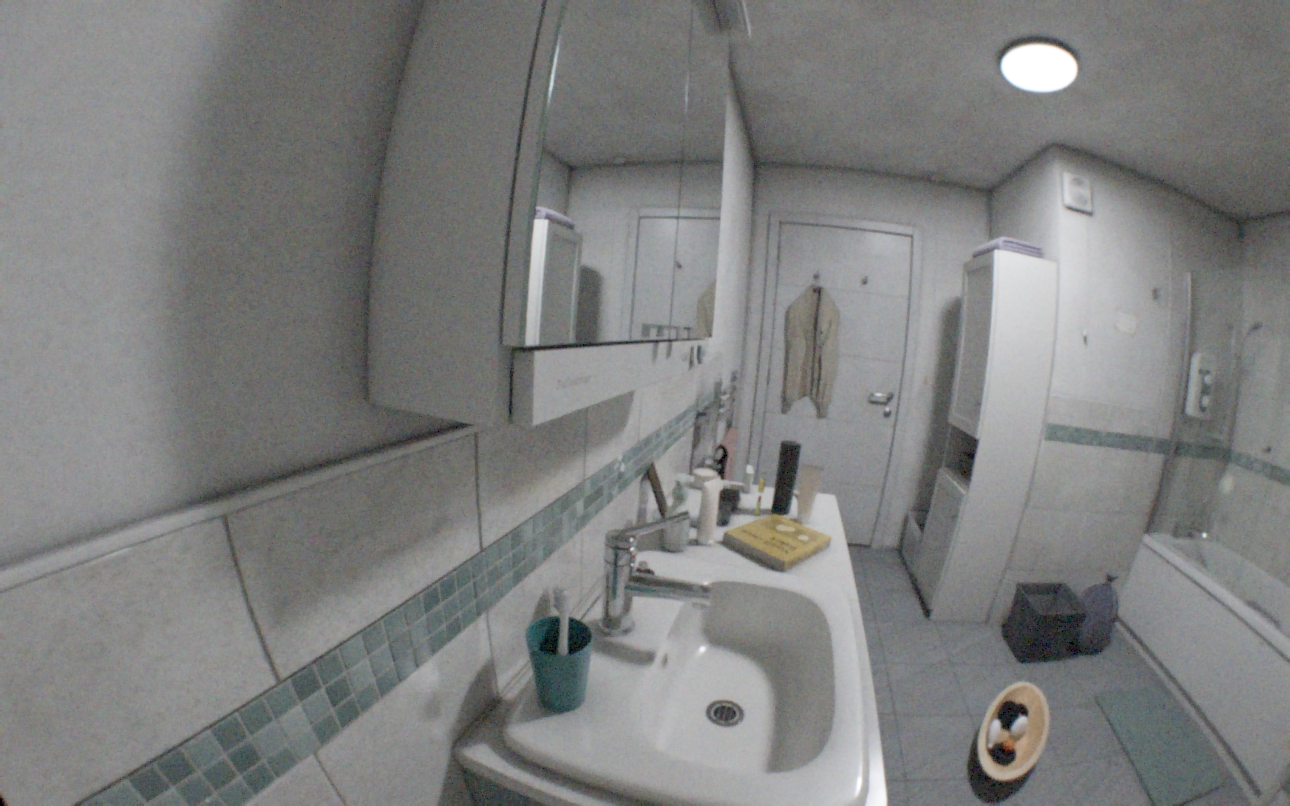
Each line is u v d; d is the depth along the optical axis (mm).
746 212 2387
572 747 380
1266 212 667
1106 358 1431
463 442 395
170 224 130
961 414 1944
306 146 201
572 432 617
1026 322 1577
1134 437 1394
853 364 2630
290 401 226
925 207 2358
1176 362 1258
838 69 1404
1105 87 825
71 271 79
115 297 107
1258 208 702
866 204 2472
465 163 243
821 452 2751
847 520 2746
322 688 227
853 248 2538
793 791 325
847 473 2715
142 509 126
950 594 1807
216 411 175
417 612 337
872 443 2648
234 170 159
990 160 1797
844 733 399
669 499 1201
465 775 378
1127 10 452
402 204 262
